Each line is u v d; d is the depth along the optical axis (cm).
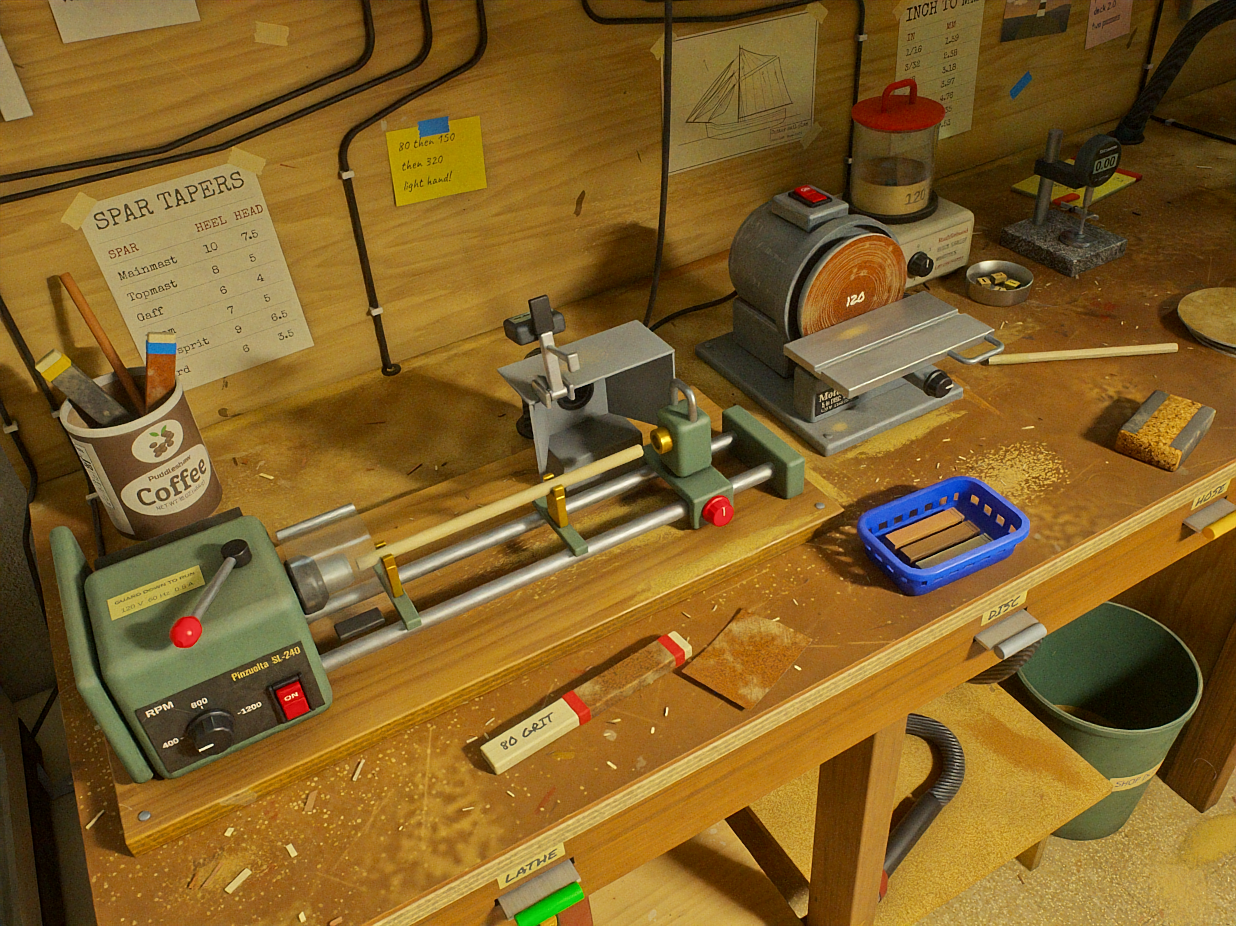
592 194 115.6
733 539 84.7
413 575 80.8
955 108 136.1
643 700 74.5
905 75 129.2
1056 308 112.8
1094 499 87.8
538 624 78.8
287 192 98.7
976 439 95.6
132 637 64.5
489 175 108.2
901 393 99.9
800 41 118.8
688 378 107.3
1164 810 160.3
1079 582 90.2
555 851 70.8
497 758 70.1
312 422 106.3
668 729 72.3
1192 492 89.4
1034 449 93.8
